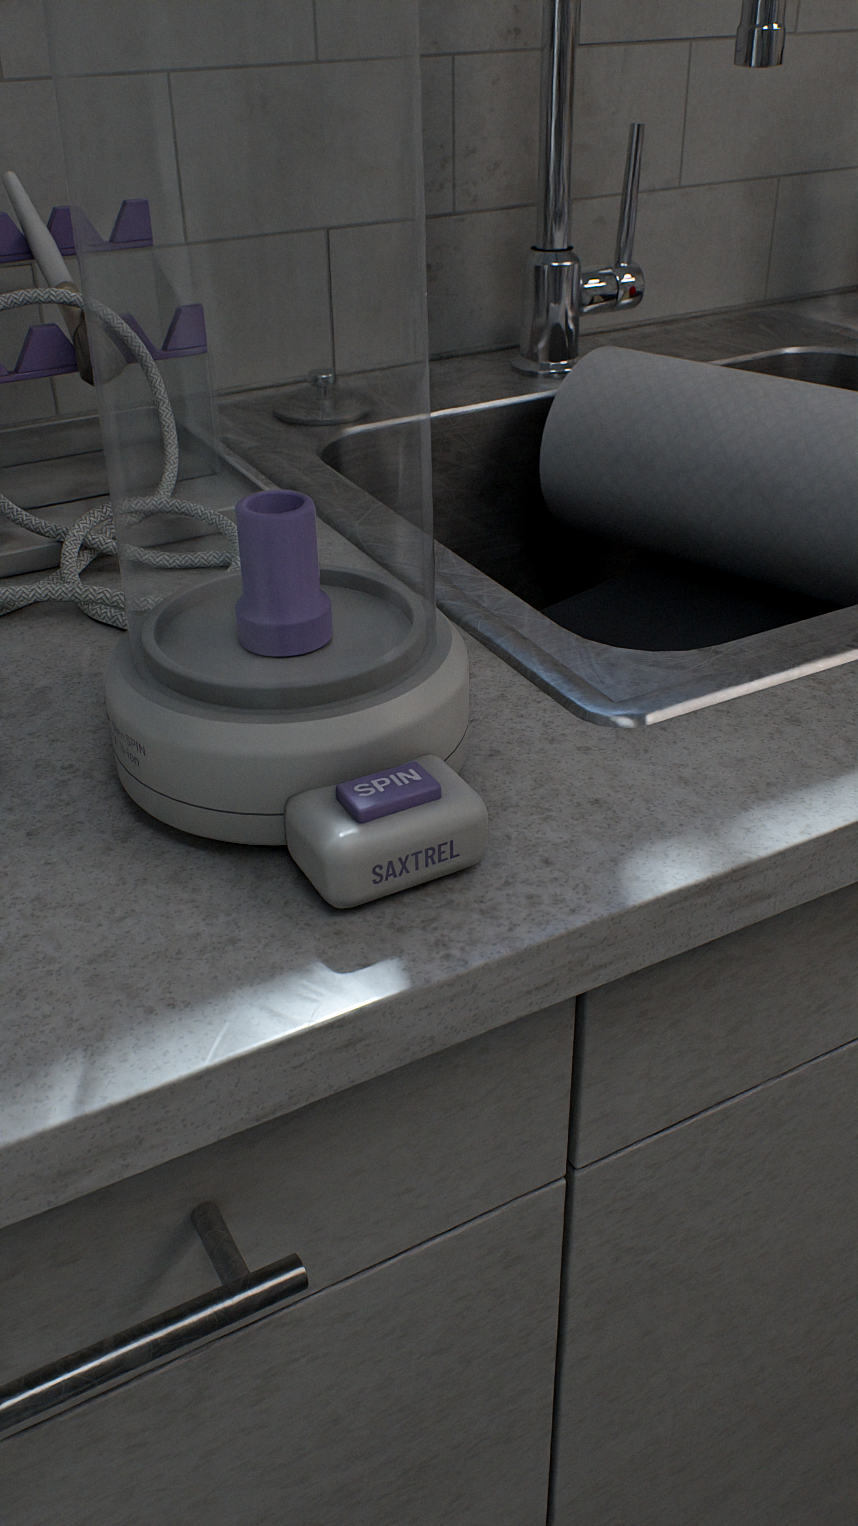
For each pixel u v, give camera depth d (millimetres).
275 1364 509
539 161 864
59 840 457
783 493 753
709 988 533
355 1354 532
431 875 423
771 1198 643
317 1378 527
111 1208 427
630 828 457
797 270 1101
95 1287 440
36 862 446
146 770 443
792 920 540
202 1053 368
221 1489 531
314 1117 454
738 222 1050
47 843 455
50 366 683
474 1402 596
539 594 956
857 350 968
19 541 677
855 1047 614
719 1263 648
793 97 1021
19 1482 468
